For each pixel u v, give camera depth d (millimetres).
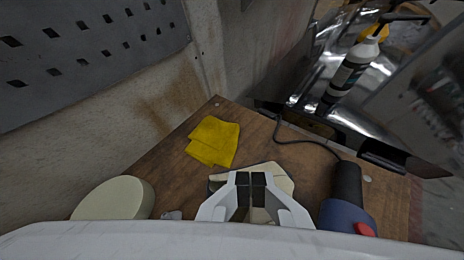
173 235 50
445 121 426
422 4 795
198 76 472
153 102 388
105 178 387
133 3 264
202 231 51
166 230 53
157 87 378
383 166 409
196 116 522
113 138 353
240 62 631
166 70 377
